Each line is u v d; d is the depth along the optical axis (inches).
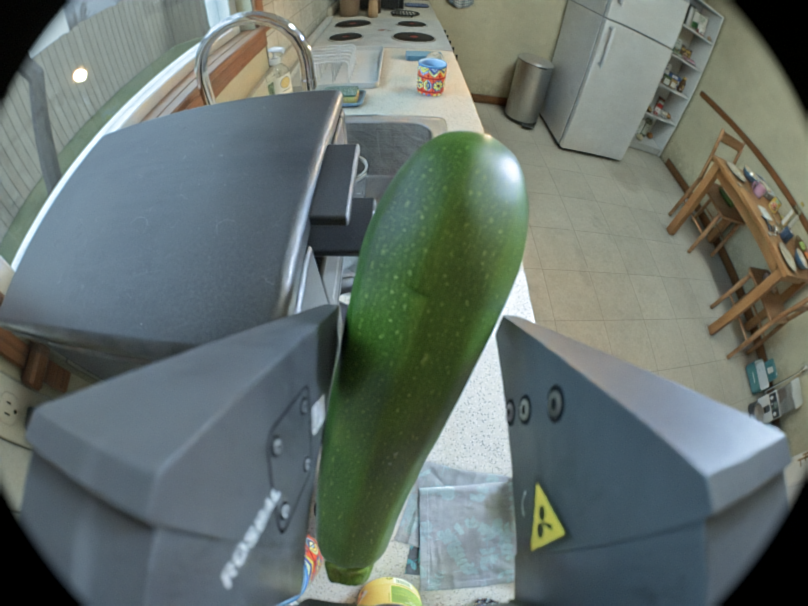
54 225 5.51
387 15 57.21
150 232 5.28
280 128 6.97
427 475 14.90
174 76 18.12
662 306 62.82
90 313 4.32
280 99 7.80
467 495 14.26
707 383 52.71
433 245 3.34
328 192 6.07
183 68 18.91
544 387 2.78
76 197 6.02
